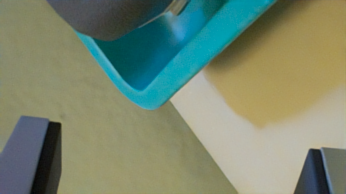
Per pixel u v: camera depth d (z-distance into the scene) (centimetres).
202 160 27.6
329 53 16.9
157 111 27.3
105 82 26.8
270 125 21.0
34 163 9.4
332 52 16.8
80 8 15.5
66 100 26.0
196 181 27.3
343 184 10.0
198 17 19.6
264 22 18.2
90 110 26.2
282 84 19.2
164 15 20.7
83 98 26.2
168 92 18.2
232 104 22.0
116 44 20.4
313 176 10.2
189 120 25.1
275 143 21.4
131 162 26.4
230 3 13.7
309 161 10.5
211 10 18.7
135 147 26.6
